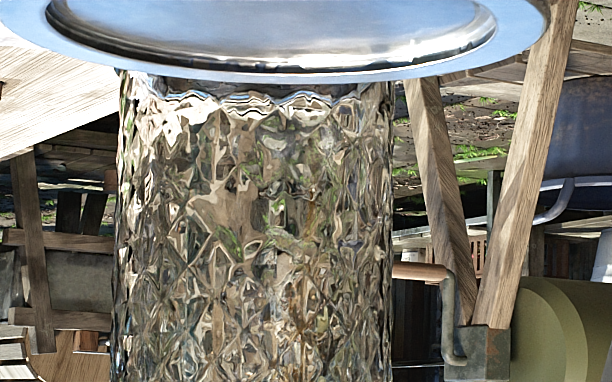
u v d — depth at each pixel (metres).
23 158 3.831
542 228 4.707
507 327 2.175
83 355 3.946
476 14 0.203
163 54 0.228
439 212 2.309
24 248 3.798
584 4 2.921
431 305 6.140
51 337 3.782
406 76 0.230
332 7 0.201
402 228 6.316
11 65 0.721
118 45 0.223
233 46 0.223
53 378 3.895
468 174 4.946
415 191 5.329
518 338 2.210
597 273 4.601
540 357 2.160
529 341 2.187
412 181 5.119
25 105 0.814
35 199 3.827
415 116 2.404
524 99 2.171
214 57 0.230
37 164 4.102
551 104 2.153
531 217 2.166
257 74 0.232
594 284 2.252
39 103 0.808
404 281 6.335
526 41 0.207
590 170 2.271
